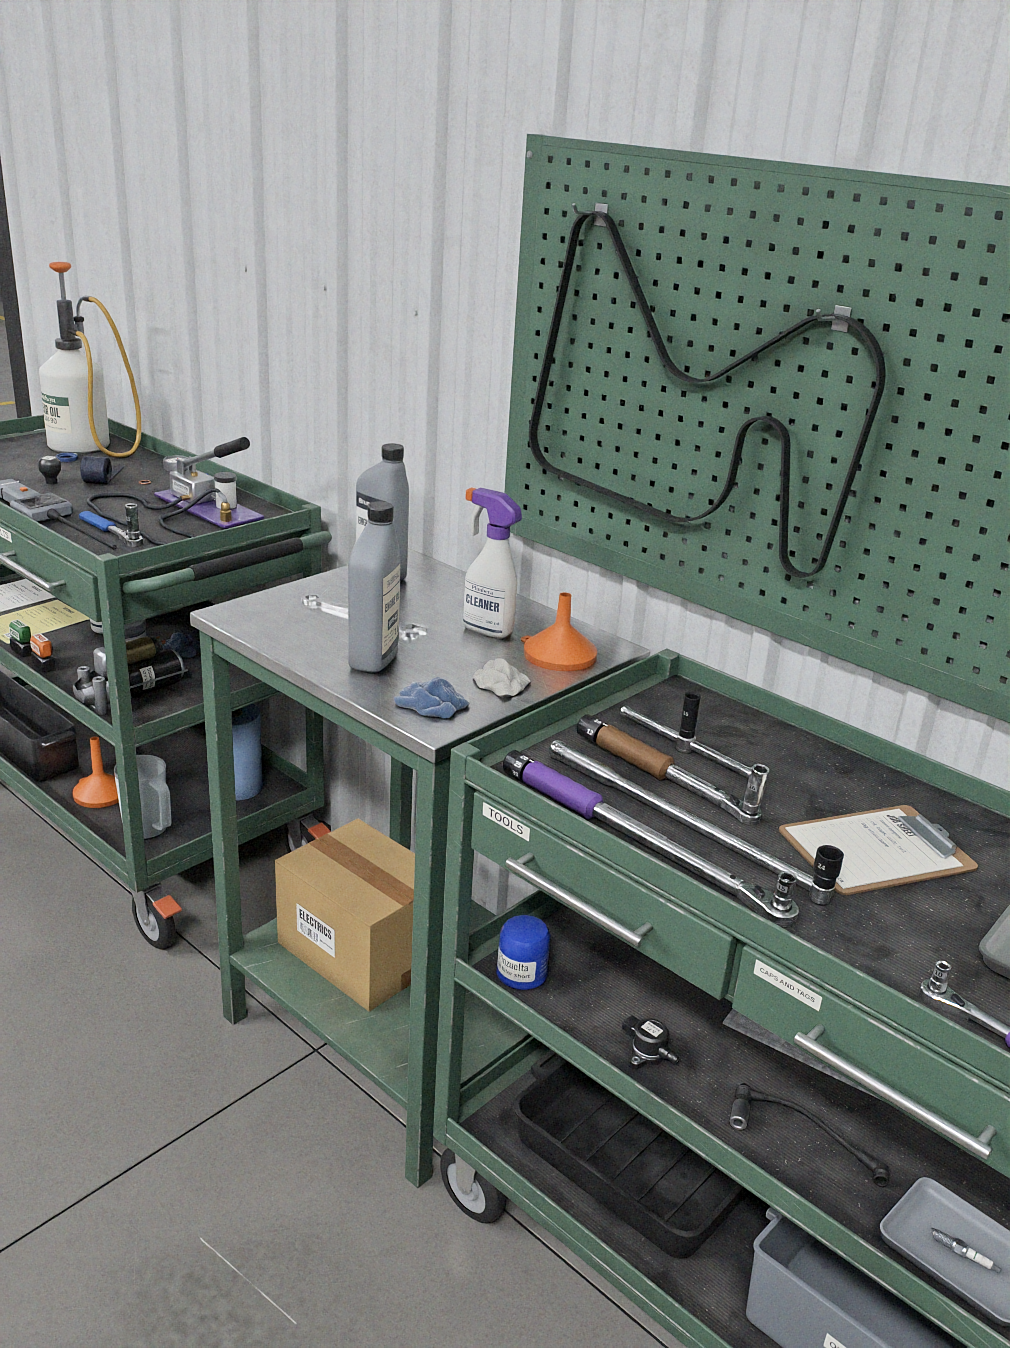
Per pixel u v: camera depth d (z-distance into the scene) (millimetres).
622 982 1795
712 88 1680
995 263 1449
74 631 2772
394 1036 2147
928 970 1326
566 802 1559
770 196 1623
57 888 2746
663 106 1741
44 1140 2115
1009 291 1447
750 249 1667
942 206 1512
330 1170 2096
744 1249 1775
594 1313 1884
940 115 1482
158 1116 2178
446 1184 2036
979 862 1522
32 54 2841
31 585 2987
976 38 1428
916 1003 1225
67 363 2726
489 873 2534
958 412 1533
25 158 3002
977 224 1450
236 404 2688
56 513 2379
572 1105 1996
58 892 2734
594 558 2037
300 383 2517
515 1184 1837
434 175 2061
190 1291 1875
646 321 1788
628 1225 1800
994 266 1450
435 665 1883
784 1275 1581
